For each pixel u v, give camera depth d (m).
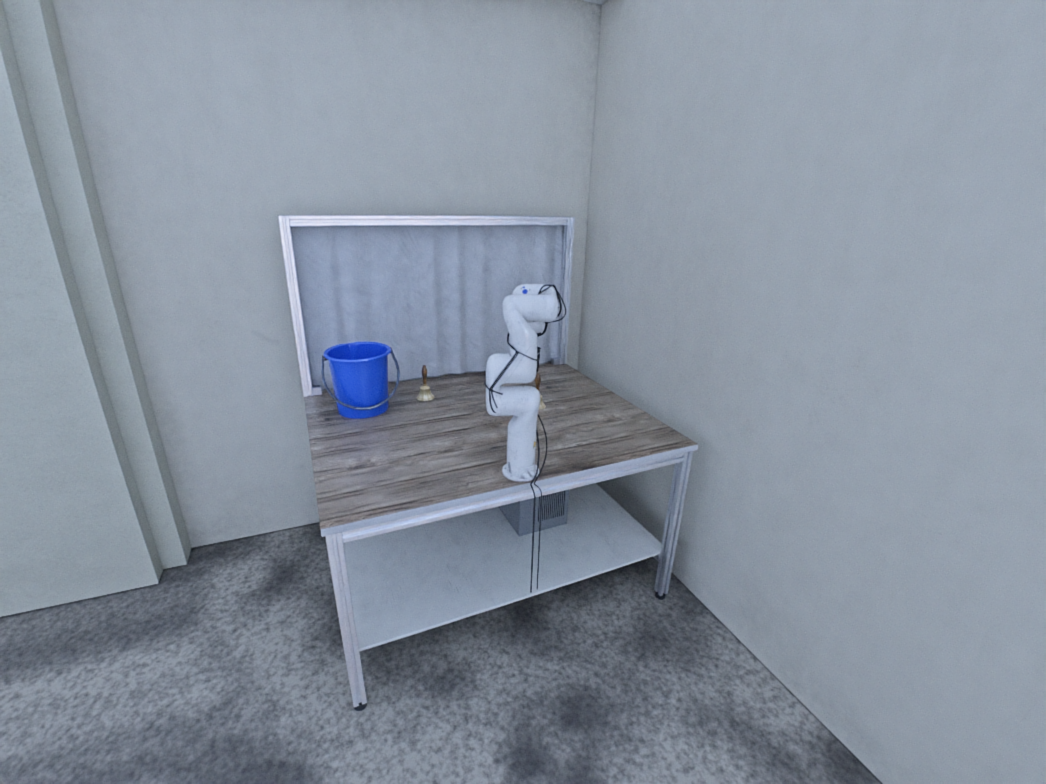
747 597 1.948
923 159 1.205
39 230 1.628
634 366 2.459
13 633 1.925
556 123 2.431
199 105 1.860
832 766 1.555
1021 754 1.151
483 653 1.941
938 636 1.308
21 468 1.844
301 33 1.907
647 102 2.116
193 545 2.445
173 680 1.777
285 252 2.041
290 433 2.446
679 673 1.875
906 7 1.186
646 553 2.157
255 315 2.199
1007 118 1.042
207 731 1.610
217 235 2.034
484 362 2.659
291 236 2.079
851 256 1.407
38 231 1.628
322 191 2.133
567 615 2.132
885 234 1.313
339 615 1.527
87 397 1.854
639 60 2.126
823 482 1.581
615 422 2.108
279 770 1.508
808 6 1.414
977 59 1.074
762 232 1.674
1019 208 1.047
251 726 1.634
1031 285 1.046
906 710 1.408
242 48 1.850
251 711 1.683
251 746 1.572
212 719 1.649
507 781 1.505
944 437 1.244
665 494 2.357
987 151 1.084
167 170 1.891
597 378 2.799
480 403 2.262
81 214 1.734
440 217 2.255
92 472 1.949
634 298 2.387
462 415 2.135
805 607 1.700
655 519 2.456
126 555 2.113
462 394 2.358
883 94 1.267
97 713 1.643
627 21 2.161
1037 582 1.095
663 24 1.963
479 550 2.150
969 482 1.203
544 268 2.618
